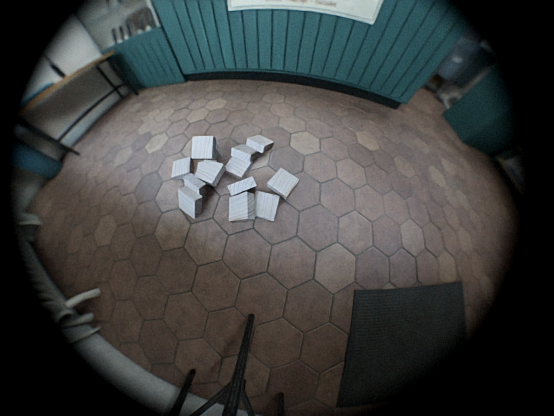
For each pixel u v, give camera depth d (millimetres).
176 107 781
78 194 453
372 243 393
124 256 346
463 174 547
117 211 426
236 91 853
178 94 884
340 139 625
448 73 937
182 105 789
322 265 366
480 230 362
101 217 409
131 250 361
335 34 530
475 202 444
